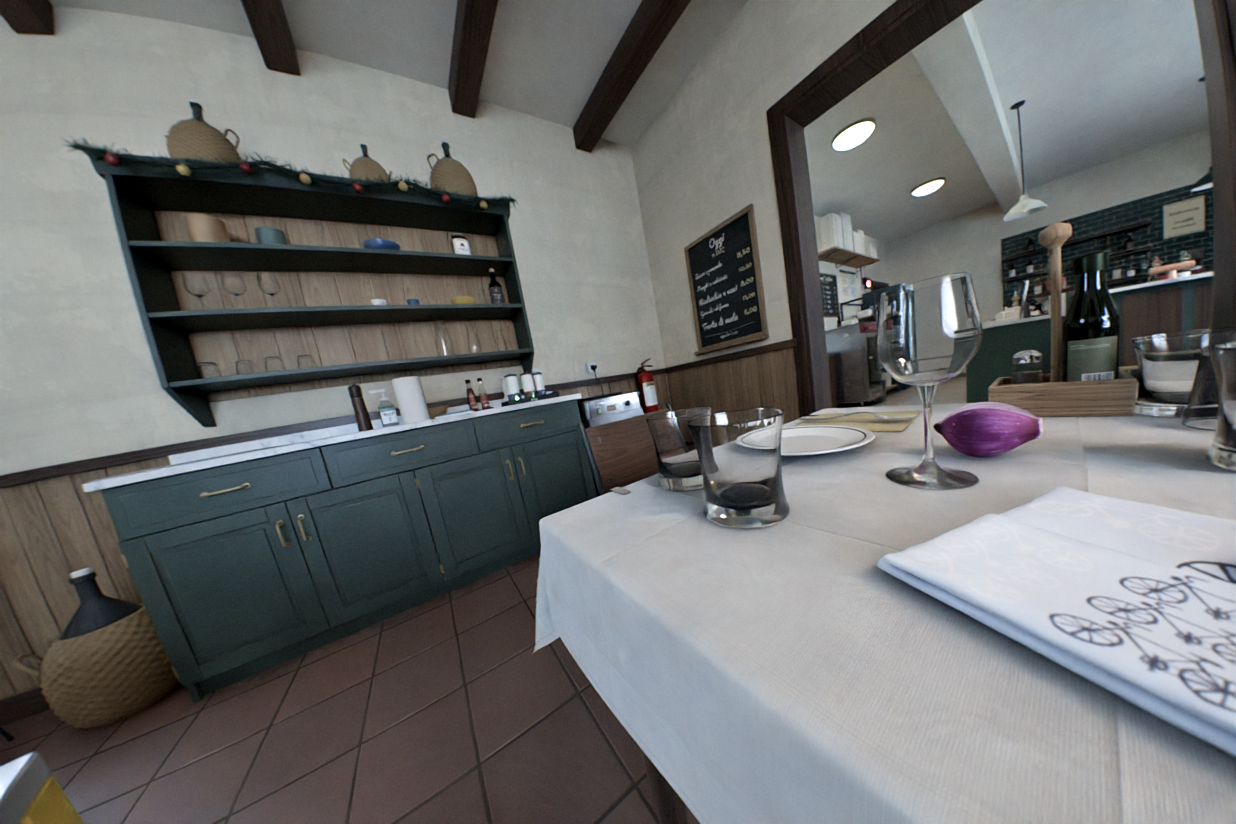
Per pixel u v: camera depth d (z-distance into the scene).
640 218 2.790
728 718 0.153
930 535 0.219
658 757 0.228
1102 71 2.391
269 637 1.188
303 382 1.576
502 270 2.024
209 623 1.092
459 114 1.946
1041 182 4.477
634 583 0.229
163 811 0.713
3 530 1.043
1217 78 0.740
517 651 1.129
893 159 3.456
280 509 1.205
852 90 1.568
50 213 1.087
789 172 1.740
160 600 1.019
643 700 0.230
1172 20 1.878
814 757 0.114
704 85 2.023
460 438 1.571
